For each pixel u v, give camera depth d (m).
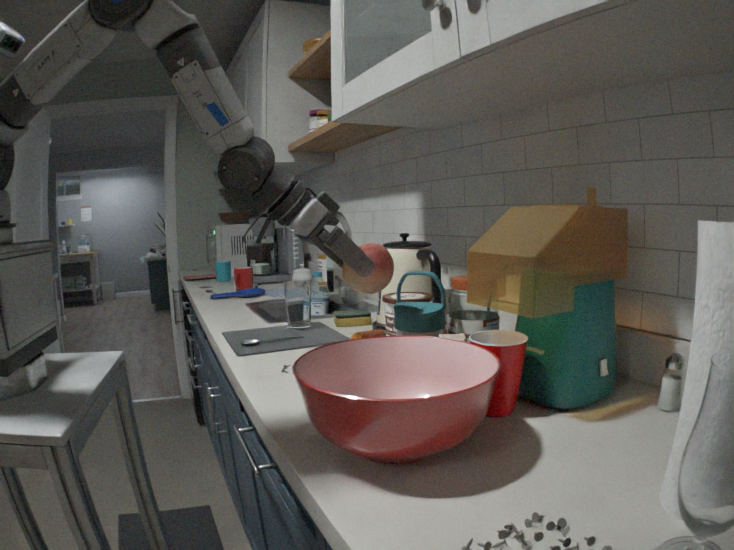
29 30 1.709
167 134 2.822
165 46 0.518
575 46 0.534
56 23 1.759
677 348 0.624
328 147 1.766
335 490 0.460
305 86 1.820
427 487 0.460
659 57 0.510
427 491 0.452
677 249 0.637
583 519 0.363
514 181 0.992
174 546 1.443
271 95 1.763
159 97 2.756
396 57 0.797
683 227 0.621
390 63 0.819
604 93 0.730
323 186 2.056
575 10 0.425
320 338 1.098
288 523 0.718
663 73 0.573
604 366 0.620
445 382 0.641
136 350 4.263
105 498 1.699
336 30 1.034
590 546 0.321
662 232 0.662
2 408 0.494
